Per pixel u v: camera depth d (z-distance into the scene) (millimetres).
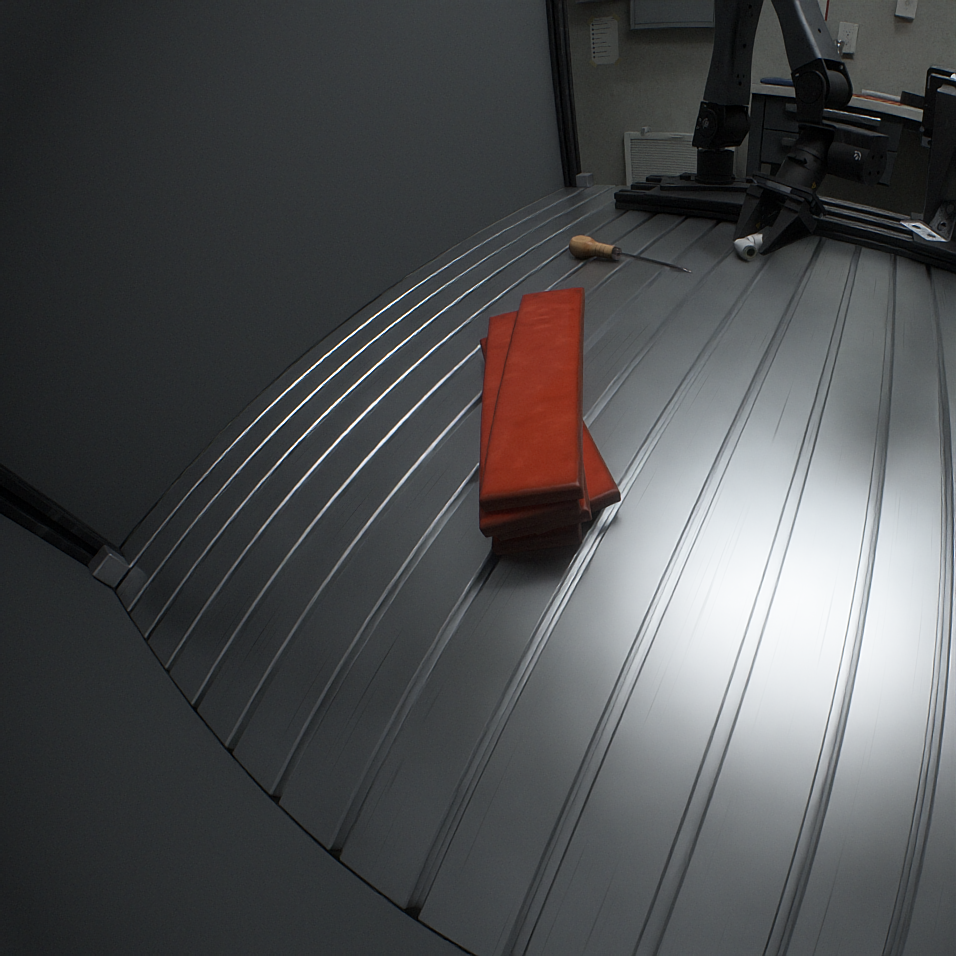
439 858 172
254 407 359
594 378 383
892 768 208
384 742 198
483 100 507
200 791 115
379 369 393
